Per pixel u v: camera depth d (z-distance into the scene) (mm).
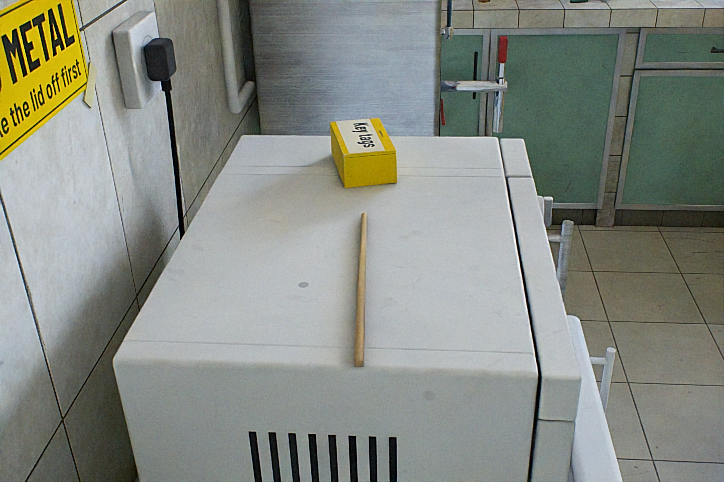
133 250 871
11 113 609
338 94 1325
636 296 2625
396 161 853
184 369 604
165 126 967
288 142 975
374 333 626
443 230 769
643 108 2780
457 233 763
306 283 693
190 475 660
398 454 628
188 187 1062
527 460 620
